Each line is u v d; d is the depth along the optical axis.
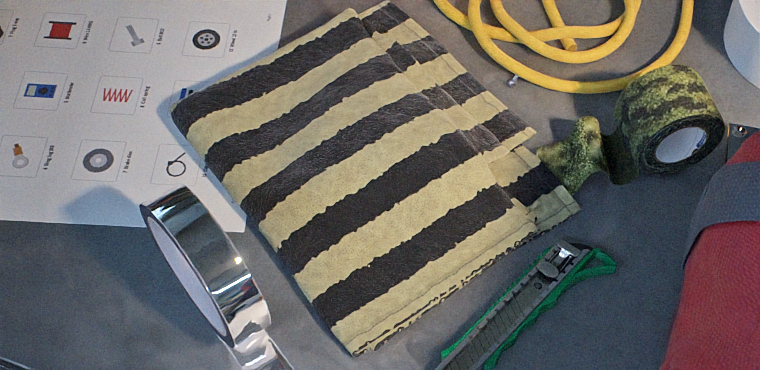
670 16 0.832
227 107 0.724
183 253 0.580
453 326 0.678
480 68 0.790
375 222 0.688
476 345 0.665
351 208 0.686
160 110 0.746
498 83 0.784
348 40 0.762
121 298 0.670
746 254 0.539
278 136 0.718
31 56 0.762
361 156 0.697
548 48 0.788
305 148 0.705
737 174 0.576
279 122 0.725
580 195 0.738
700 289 0.574
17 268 0.675
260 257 0.693
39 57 0.762
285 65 0.750
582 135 0.732
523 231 0.707
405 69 0.754
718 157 0.765
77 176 0.713
